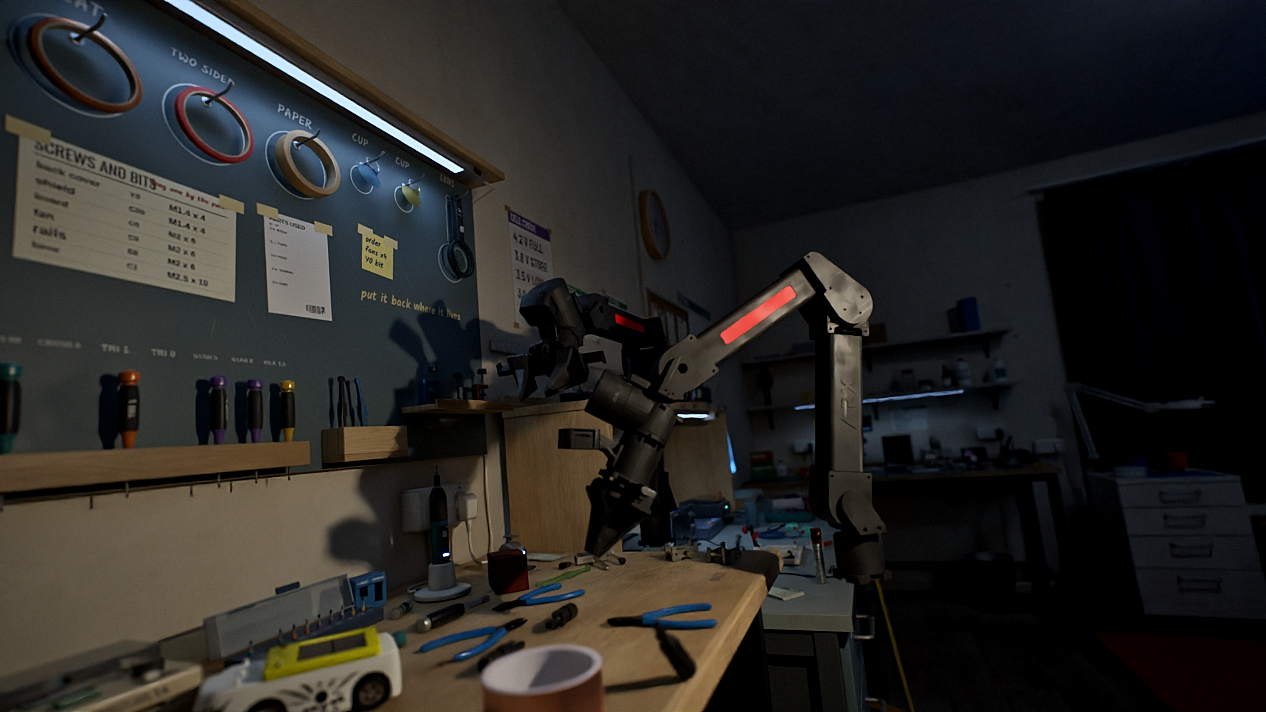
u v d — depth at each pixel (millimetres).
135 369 658
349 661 504
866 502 754
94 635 613
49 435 585
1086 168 3516
